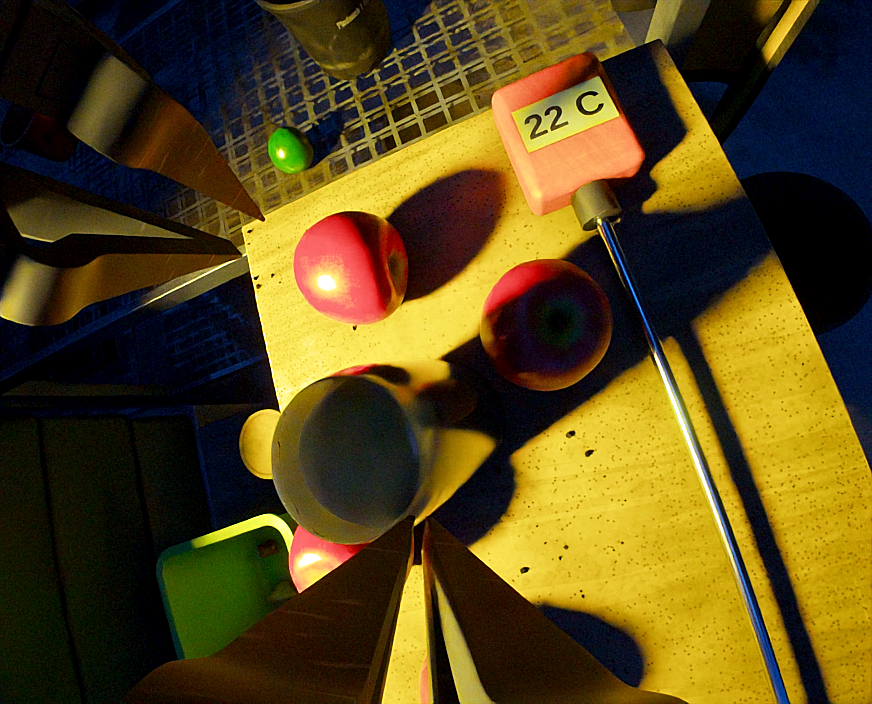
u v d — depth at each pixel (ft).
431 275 0.833
